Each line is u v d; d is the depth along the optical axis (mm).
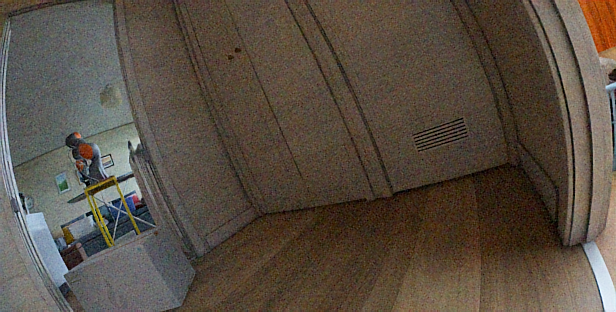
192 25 1434
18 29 606
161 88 1296
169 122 1297
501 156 642
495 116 622
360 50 854
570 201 204
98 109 2827
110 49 1858
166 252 821
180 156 1305
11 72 824
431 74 725
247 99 1314
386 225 756
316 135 1127
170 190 1188
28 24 678
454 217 580
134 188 3967
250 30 1146
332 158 1115
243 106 1365
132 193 3725
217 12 1235
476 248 412
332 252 746
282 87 1151
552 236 262
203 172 1397
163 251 801
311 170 1216
